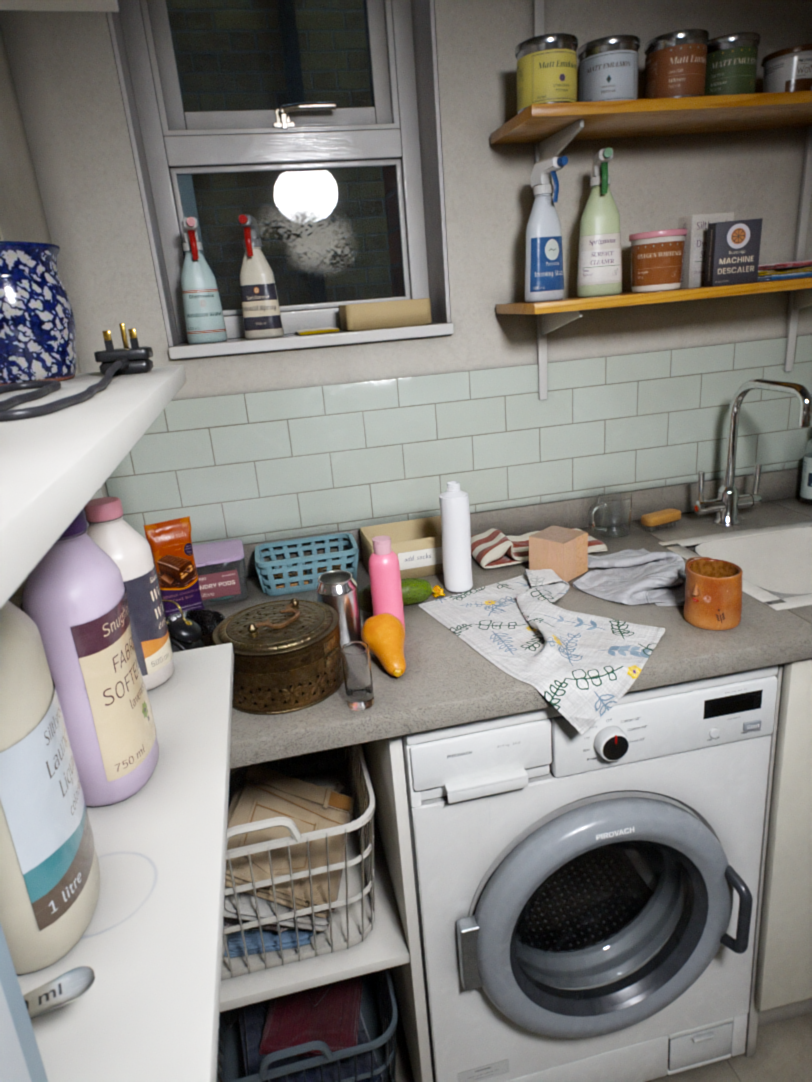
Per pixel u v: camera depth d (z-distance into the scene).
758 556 1.516
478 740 1.037
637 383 1.559
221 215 3.319
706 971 1.291
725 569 1.150
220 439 1.406
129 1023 0.401
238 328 1.490
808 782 1.185
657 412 1.589
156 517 1.424
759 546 1.511
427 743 1.027
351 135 1.430
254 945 1.159
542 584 1.304
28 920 0.423
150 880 0.498
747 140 1.461
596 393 1.545
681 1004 1.302
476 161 1.362
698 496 1.553
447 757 1.034
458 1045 1.214
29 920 0.423
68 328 0.636
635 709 1.081
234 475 1.432
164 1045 0.388
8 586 0.188
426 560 1.409
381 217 3.467
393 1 1.380
